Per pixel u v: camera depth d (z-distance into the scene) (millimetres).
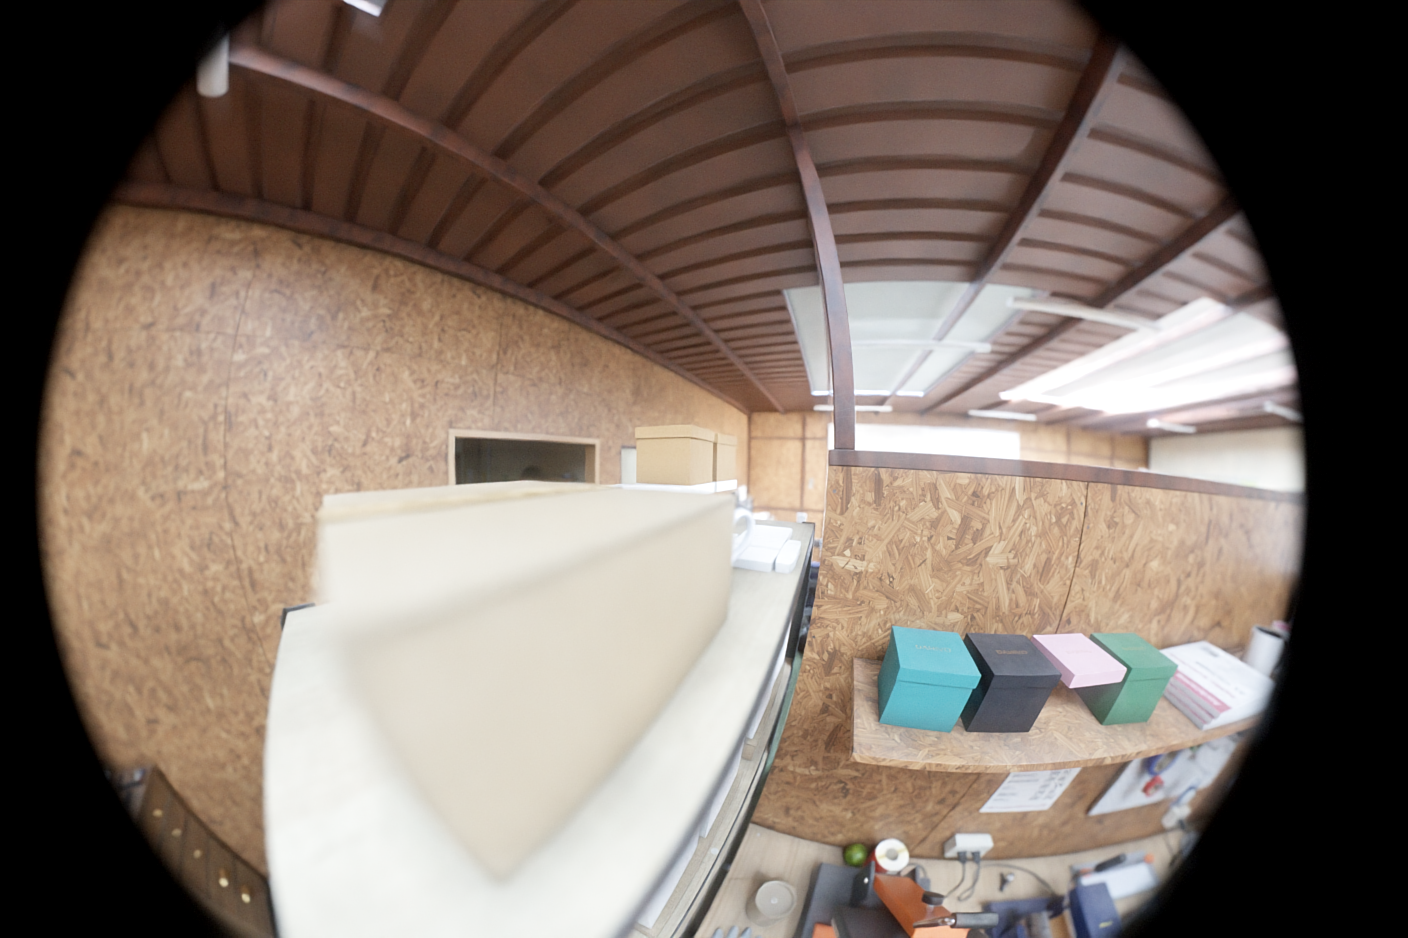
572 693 82
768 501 5430
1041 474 268
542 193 689
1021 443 2923
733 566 416
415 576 53
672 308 1583
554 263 1169
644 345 2412
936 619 376
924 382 2637
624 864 57
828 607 483
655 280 1346
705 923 253
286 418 523
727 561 242
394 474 942
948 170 383
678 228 972
